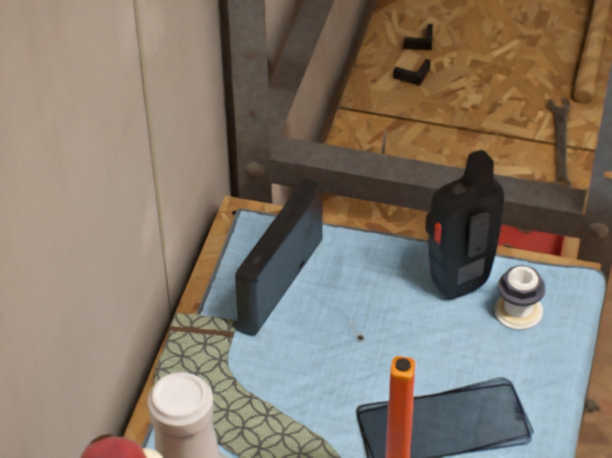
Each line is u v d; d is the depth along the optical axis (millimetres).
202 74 1419
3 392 1067
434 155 1961
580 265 1464
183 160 1410
